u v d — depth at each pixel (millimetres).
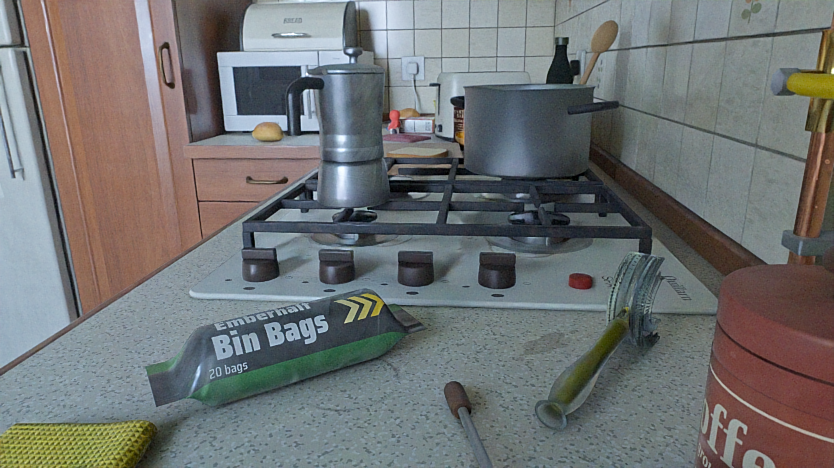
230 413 364
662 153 805
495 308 514
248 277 562
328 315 391
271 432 344
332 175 665
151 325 490
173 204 1730
